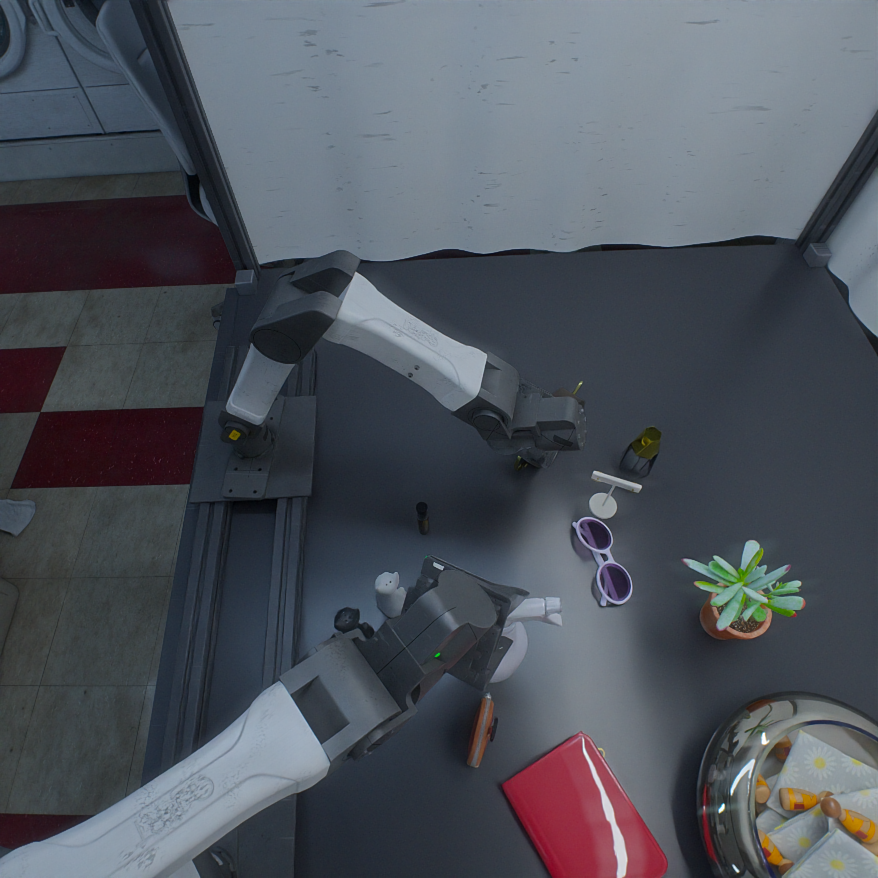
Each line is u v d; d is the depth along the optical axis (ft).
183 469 6.003
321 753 1.177
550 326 3.736
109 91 7.678
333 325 1.903
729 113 3.293
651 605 2.777
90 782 4.479
